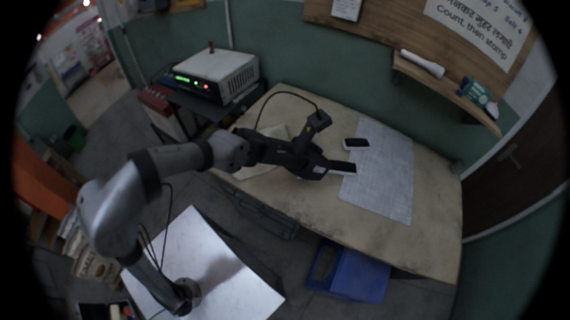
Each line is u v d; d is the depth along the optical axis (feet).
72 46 5.660
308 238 3.890
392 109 2.400
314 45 2.254
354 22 1.705
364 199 1.846
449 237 1.569
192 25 2.776
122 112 6.043
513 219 1.876
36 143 1.924
